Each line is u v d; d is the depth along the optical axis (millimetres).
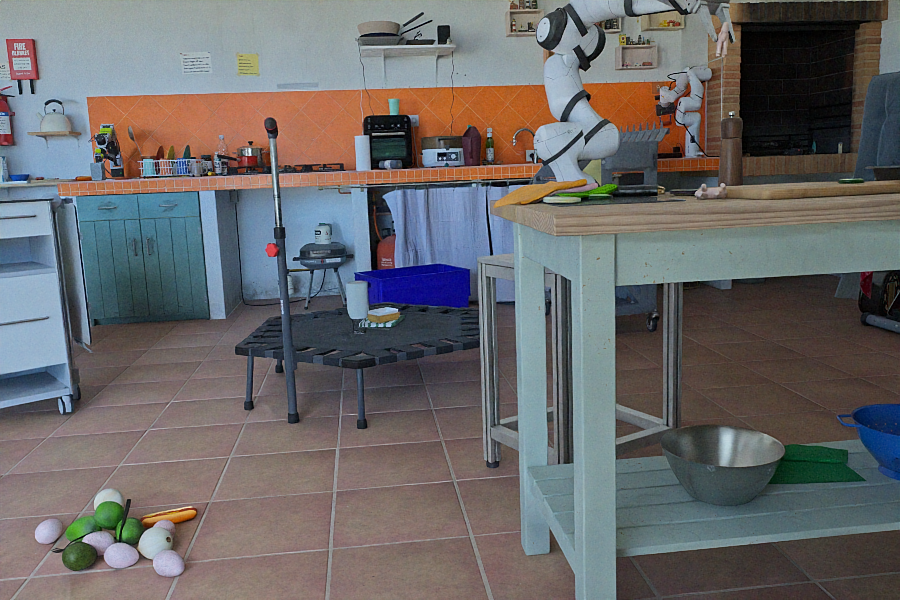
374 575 1822
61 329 3085
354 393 3303
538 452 1845
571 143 2194
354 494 2279
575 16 2219
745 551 1867
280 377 3605
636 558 1854
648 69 5918
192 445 2744
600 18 2179
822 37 5834
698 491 1588
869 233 1329
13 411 3232
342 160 5751
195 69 5535
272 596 1748
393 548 1947
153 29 5461
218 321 5031
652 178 4093
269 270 5824
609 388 1307
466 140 5308
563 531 1511
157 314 5041
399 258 5055
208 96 5567
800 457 1800
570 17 2237
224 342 4399
